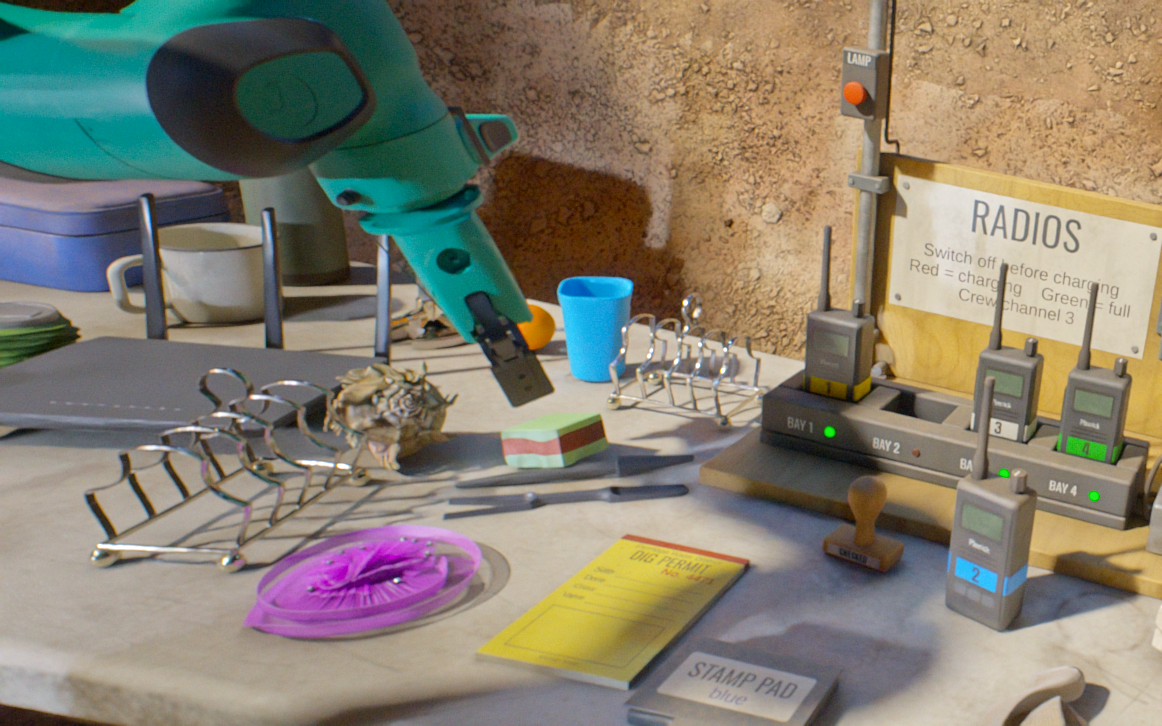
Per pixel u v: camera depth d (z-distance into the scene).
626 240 1.824
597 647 0.696
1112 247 1.050
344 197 0.710
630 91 1.787
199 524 0.780
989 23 1.650
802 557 0.834
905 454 0.935
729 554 0.824
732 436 1.004
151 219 0.960
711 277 1.786
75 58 0.591
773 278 1.768
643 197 1.816
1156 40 1.605
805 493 0.894
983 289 1.095
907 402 1.006
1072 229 1.053
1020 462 0.912
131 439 0.871
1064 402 0.923
